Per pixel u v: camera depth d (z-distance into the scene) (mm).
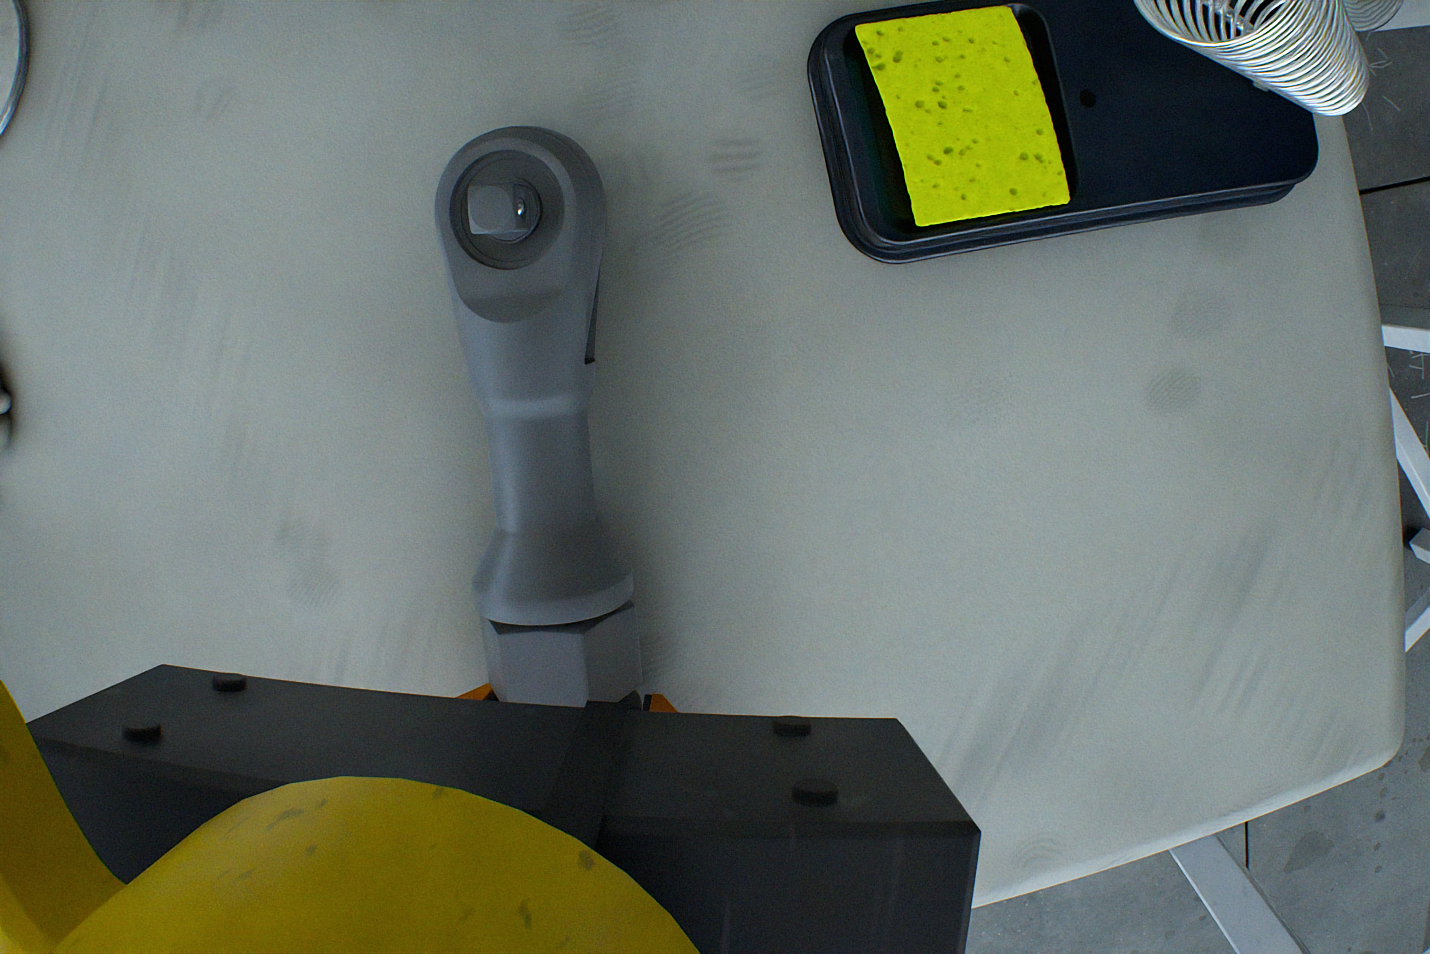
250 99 237
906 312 243
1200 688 259
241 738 121
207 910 62
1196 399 244
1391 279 944
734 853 108
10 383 253
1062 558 253
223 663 266
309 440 253
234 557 260
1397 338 713
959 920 109
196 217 243
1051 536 252
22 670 271
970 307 242
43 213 244
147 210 243
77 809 106
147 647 267
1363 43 897
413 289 245
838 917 109
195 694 138
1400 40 893
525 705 154
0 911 73
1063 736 262
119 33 234
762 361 246
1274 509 249
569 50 233
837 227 239
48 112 238
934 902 109
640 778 123
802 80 233
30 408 254
